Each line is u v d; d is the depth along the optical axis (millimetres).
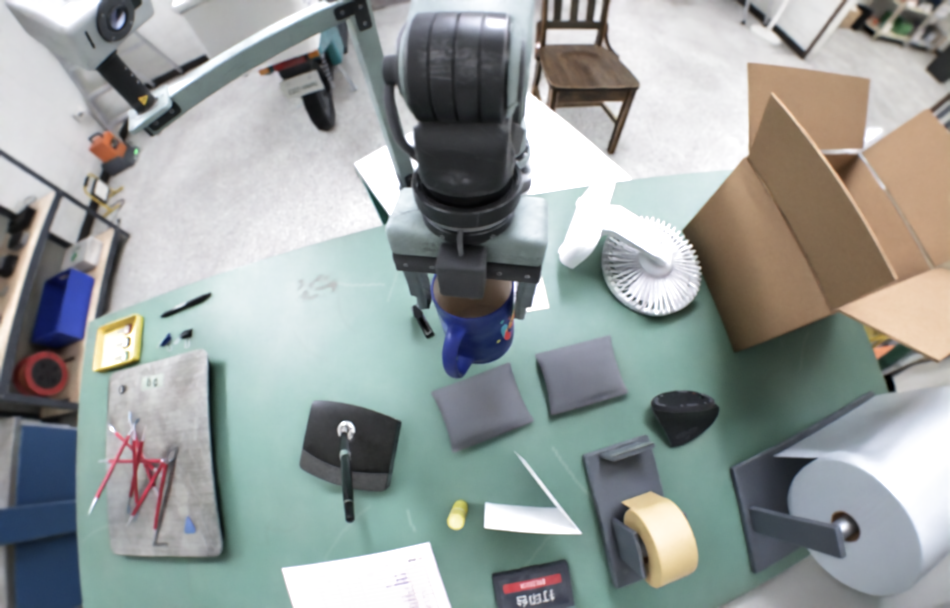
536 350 502
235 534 418
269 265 565
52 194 1149
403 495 441
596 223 452
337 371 500
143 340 527
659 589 380
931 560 173
